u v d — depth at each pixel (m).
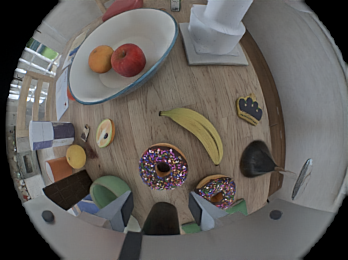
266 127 0.232
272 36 0.346
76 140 0.216
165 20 0.150
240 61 0.213
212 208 0.059
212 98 0.226
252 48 0.530
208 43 0.181
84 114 0.216
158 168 0.225
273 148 0.546
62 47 0.320
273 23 0.258
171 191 0.227
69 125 0.196
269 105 0.539
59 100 0.206
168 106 0.223
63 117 0.212
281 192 0.553
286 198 0.470
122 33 0.188
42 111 0.819
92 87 0.186
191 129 0.196
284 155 0.552
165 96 0.223
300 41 0.161
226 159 0.229
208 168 0.228
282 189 0.548
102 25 0.133
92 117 0.217
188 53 0.209
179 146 0.225
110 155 0.221
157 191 0.226
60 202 0.077
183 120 0.190
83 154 0.194
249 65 0.227
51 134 0.121
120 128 0.221
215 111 0.226
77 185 0.156
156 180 0.183
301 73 0.278
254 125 0.225
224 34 0.140
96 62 0.146
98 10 0.247
